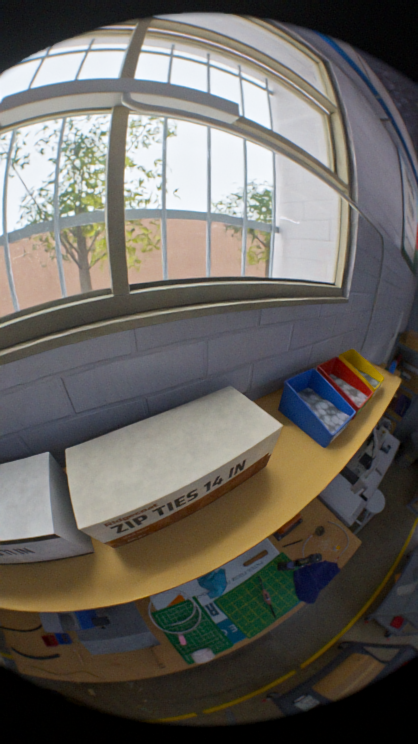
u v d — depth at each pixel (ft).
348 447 1.008
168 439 0.746
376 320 2.396
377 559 2.892
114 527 0.492
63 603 0.283
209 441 0.741
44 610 0.212
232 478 0.774
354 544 2.144
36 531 0.350
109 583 0.432
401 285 2.816
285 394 1.242
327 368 1.516
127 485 0.565
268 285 1.103
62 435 0.819
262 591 1.803
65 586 0.359
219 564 0.551
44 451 0.796
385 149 0.810
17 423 0.663
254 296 1.092
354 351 1.687
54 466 0.629
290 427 1.203
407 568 1.802
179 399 1.090
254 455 0.776
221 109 0.363
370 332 2.417
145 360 0.880
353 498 3.367
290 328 1.288
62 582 0.370
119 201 0.553
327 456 0.978
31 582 0.303
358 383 1.379
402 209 1.643
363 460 3.679
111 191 0.515
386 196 1.236
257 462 0.848
